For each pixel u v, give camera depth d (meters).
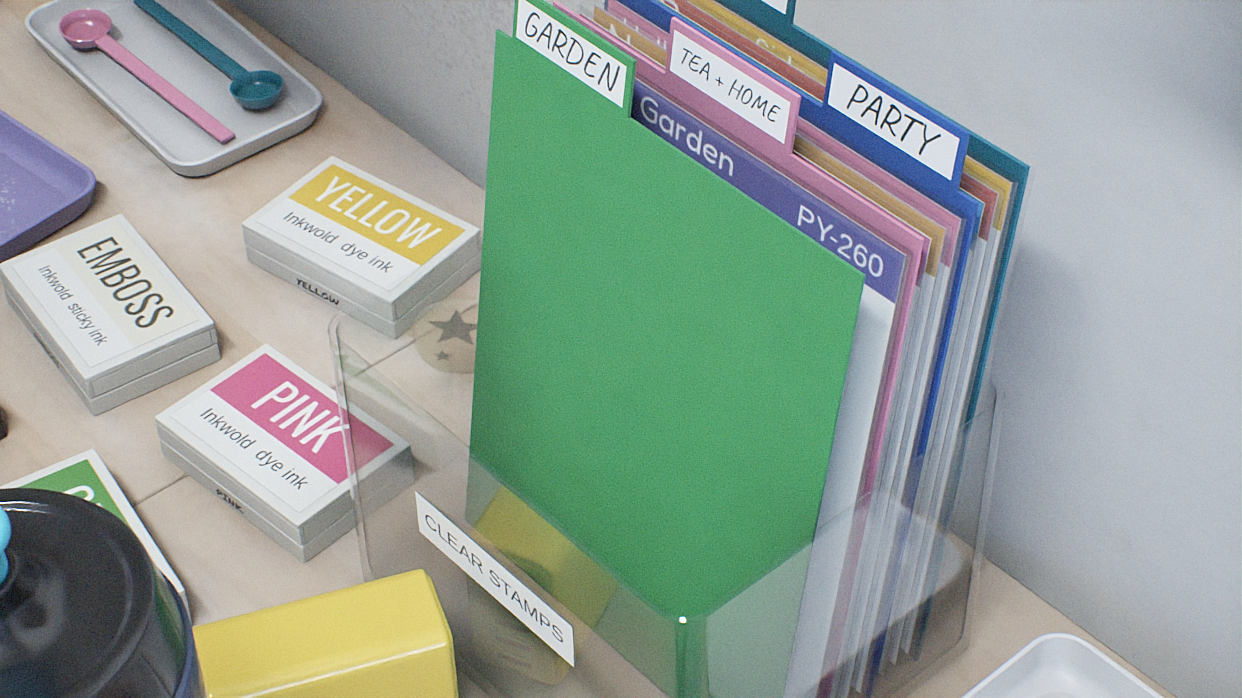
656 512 0.680
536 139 0.654
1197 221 0.621
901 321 0.598
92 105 0.940
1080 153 0.643
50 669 0.434
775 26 0.653
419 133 0.939
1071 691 0.714
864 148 0.614
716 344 0.627
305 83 0.930
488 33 0.858
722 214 0.604
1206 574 0.691
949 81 0.671
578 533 0.717
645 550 0.692
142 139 0.911
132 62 0.942
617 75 0.615
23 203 0.892
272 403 0.786
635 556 0.697
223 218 0.887
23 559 0.452
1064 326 0.685
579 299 0.668
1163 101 0.609
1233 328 0.631
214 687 0.647
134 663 0.436
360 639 0.659
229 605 0.747
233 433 0.776
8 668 0.434
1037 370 0.706
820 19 0.703
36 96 0.945
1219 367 0.642
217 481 0.774
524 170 0.664
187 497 0.782
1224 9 0.577
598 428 0.686
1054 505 0.733
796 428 0.615
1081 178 0.648
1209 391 0.650
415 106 0.931
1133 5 0.600
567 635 0.644
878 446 0.625
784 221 0.588
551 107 0.643
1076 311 0.678
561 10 0.657
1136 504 0.701
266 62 0.948
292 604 0.669
